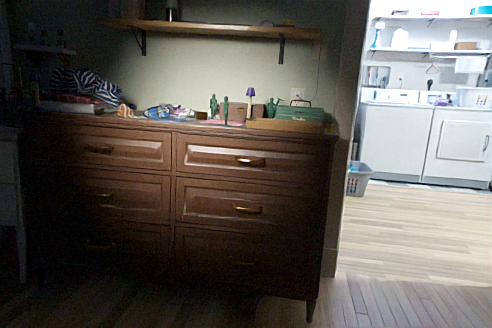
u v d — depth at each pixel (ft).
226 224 5.439
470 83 15.969
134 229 5.655
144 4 6.353
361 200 12.038
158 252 5.706
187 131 5.214
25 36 6.934
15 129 5.892
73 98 5.638
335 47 6.248
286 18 6.261
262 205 5.309
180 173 5.382
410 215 10.881
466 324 5.927
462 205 12.245
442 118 13.947
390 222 10.179
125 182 5.546
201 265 5.644
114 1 6.126
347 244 8.528
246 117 6.021
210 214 5.469
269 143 5.111
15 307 5.649
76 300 5.850
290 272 5.456
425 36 15.833
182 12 6.470
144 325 5.343
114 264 5.818
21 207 5.932
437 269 7.644
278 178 5.194
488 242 9.286
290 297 5.552
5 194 5.841
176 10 6.225
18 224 5.957
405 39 15.952
